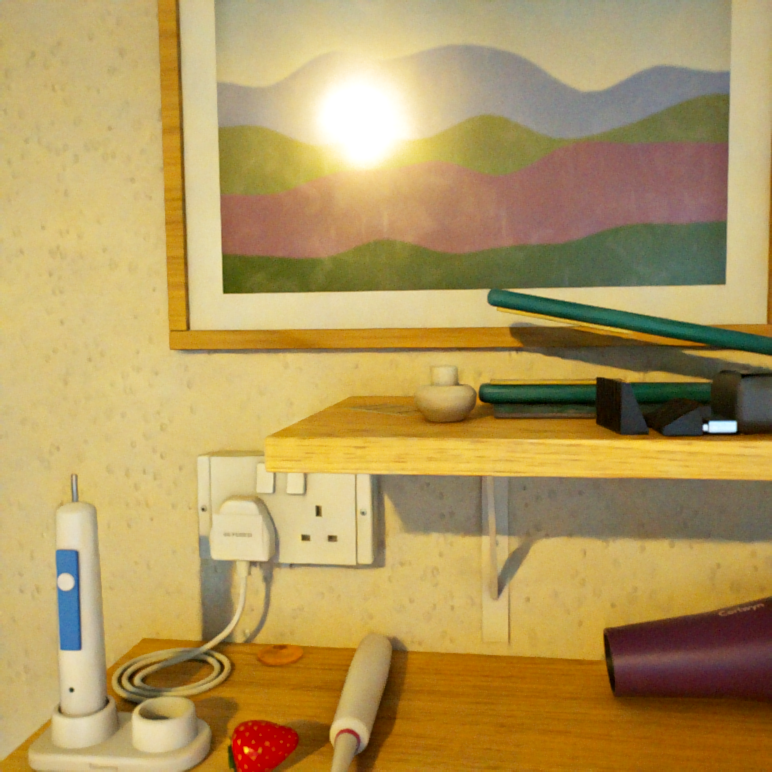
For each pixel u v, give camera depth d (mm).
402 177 648
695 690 565
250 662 663
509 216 638
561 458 416
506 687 612
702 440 407
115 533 716
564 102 625
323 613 694
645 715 566
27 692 742
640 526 648
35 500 726
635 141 619
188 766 502
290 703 591
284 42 653
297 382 681
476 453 423
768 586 637
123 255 695
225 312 679
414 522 676
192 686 611
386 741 535
